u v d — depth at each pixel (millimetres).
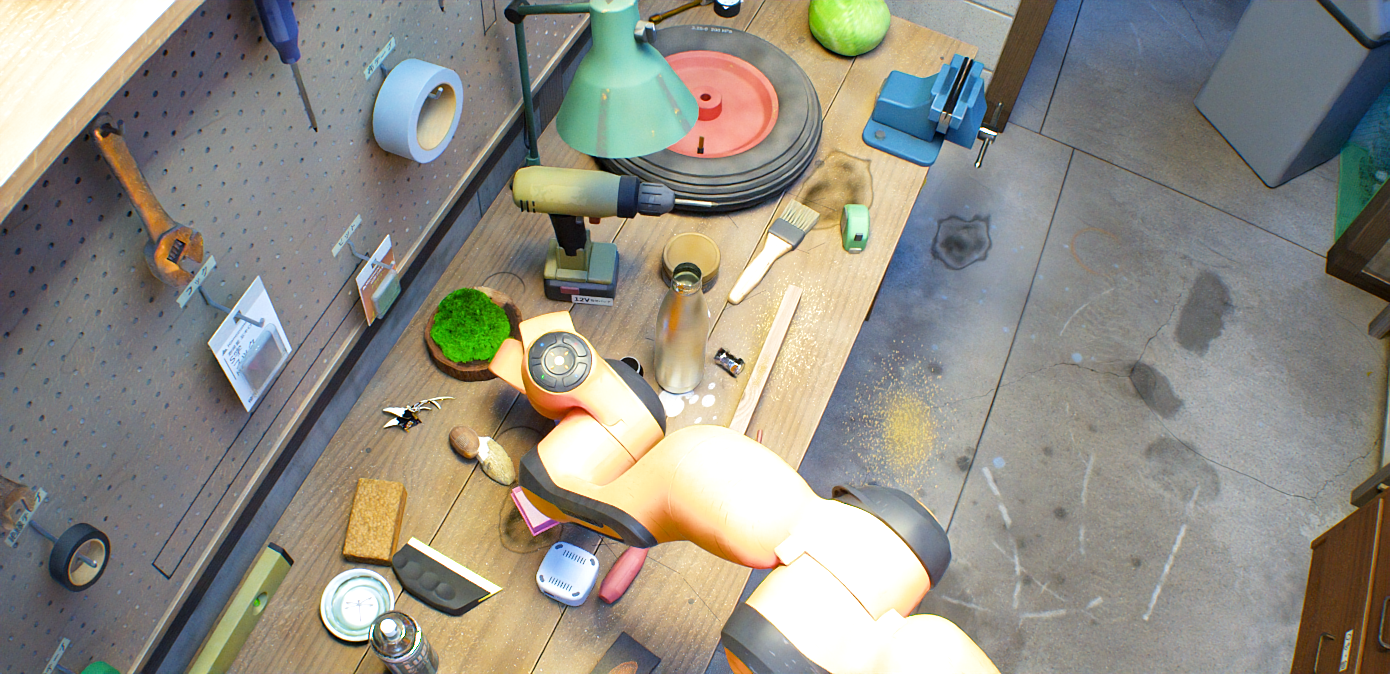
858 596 873
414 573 1359
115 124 748
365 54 1108
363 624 1333
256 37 921
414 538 1396
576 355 1161
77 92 519
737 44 1775
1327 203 2908
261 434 1217
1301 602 2284
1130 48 3169
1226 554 2341
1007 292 2674
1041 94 3035
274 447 1253
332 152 1129
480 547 1404
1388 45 2441
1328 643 2053
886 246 1682
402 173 1300
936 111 1670
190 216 937
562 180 1401
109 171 808
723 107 1738
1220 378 2581
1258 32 2701
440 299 1592
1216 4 3323
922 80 1762
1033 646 2219
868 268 1659
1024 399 2522
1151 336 2632
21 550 862
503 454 1443
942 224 2769
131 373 938
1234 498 2414
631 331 1581
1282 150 2796
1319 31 2509
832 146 1779
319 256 1191
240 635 1297
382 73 1158
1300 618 2265
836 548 894
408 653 1188
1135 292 2698
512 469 1444
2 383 774
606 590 1359
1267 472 2452
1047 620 2249
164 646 1228
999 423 2486
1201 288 2718
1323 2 2450
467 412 1502
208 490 1146
